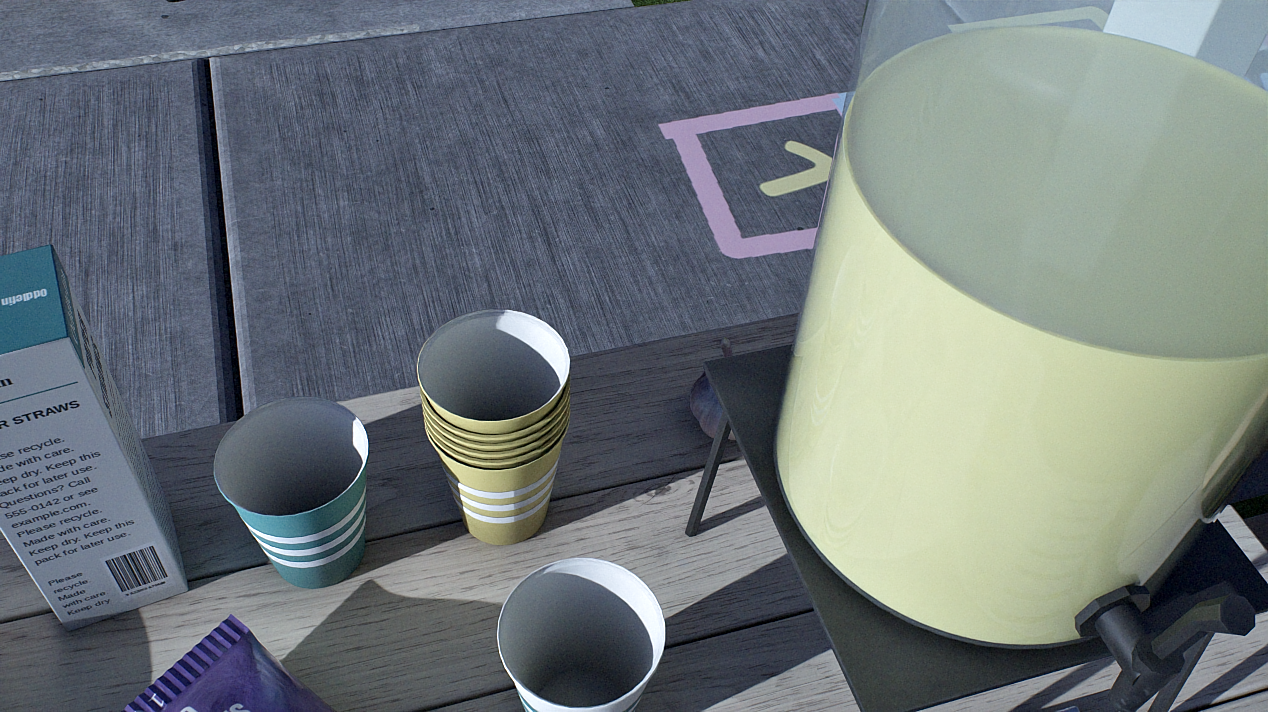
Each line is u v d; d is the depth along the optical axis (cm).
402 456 71.3
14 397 49.7
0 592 63.6
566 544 67.5
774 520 51.4
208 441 71.4
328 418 62.7
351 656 62.0
